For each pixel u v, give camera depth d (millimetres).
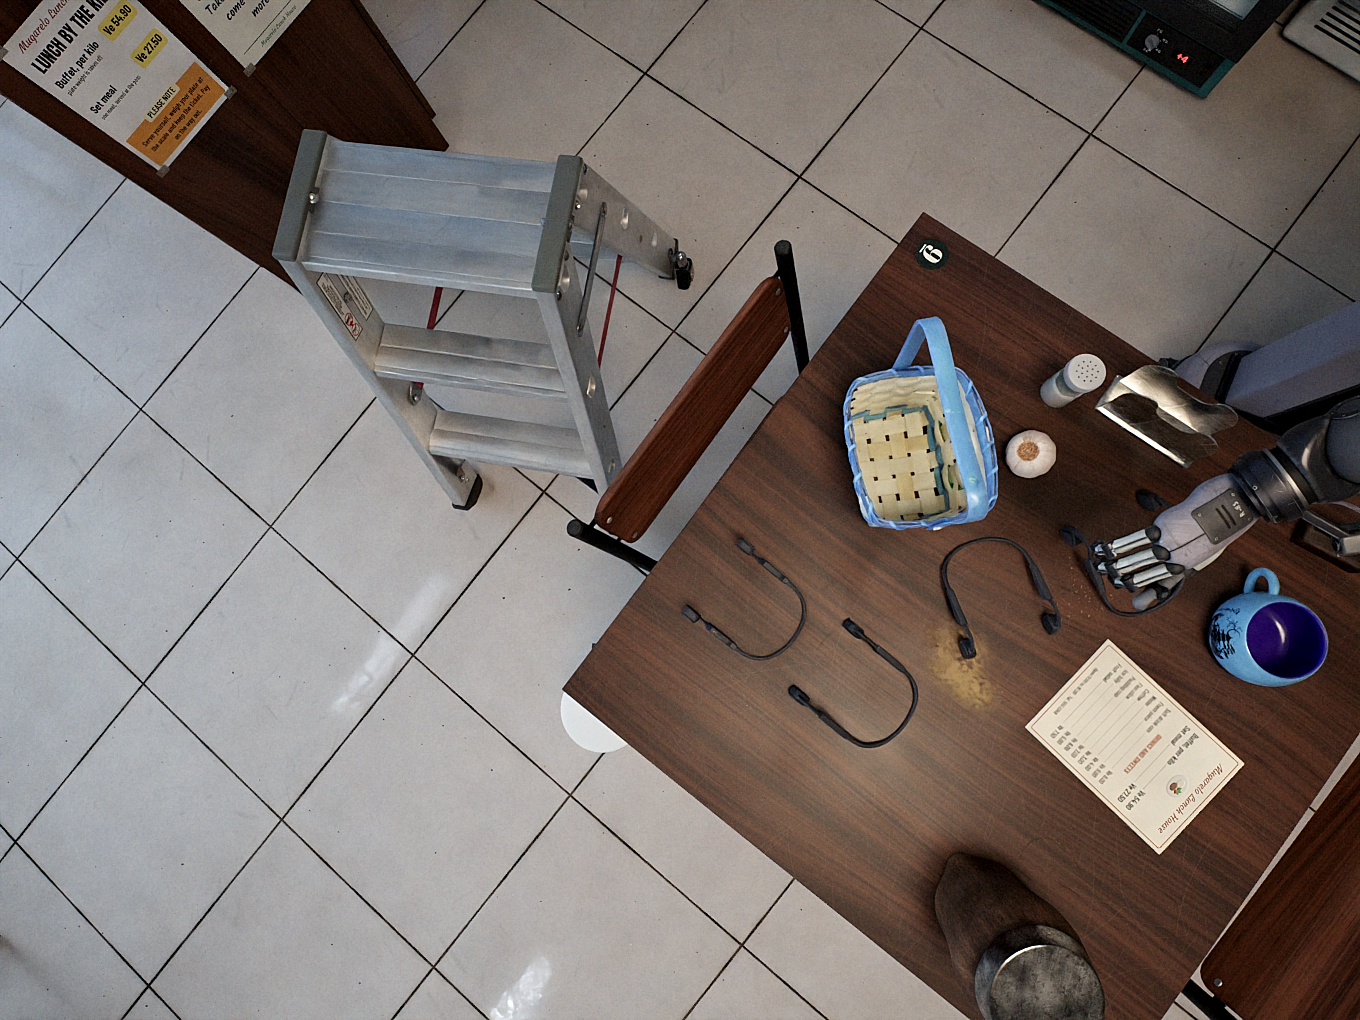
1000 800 805
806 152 1718
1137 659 811
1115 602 820
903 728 821
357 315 1108
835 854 814
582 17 1817
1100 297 1613
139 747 1685
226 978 1600
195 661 1698
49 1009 1627
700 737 843
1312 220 1592
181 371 1795
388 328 1181
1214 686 800
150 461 1773
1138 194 1634
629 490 845
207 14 1175
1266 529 815
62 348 1834
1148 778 792
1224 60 1516
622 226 1175
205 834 1645
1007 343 868
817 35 1753
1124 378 834
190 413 1779
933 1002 1467
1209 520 556
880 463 860
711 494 877
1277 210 1602
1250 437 829
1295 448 522
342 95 1471
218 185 1379
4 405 1829
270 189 1475
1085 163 1654
